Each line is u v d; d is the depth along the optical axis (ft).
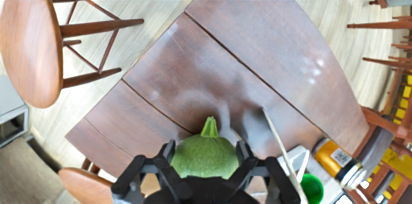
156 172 0.229
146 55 0.567
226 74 0.536
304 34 0.532
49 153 1.578
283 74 0.512
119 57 2.004
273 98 0.495
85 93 1.926
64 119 1.828
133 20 1.766
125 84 0.552
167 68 0.554
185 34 0.572
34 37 0.579
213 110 0.511
